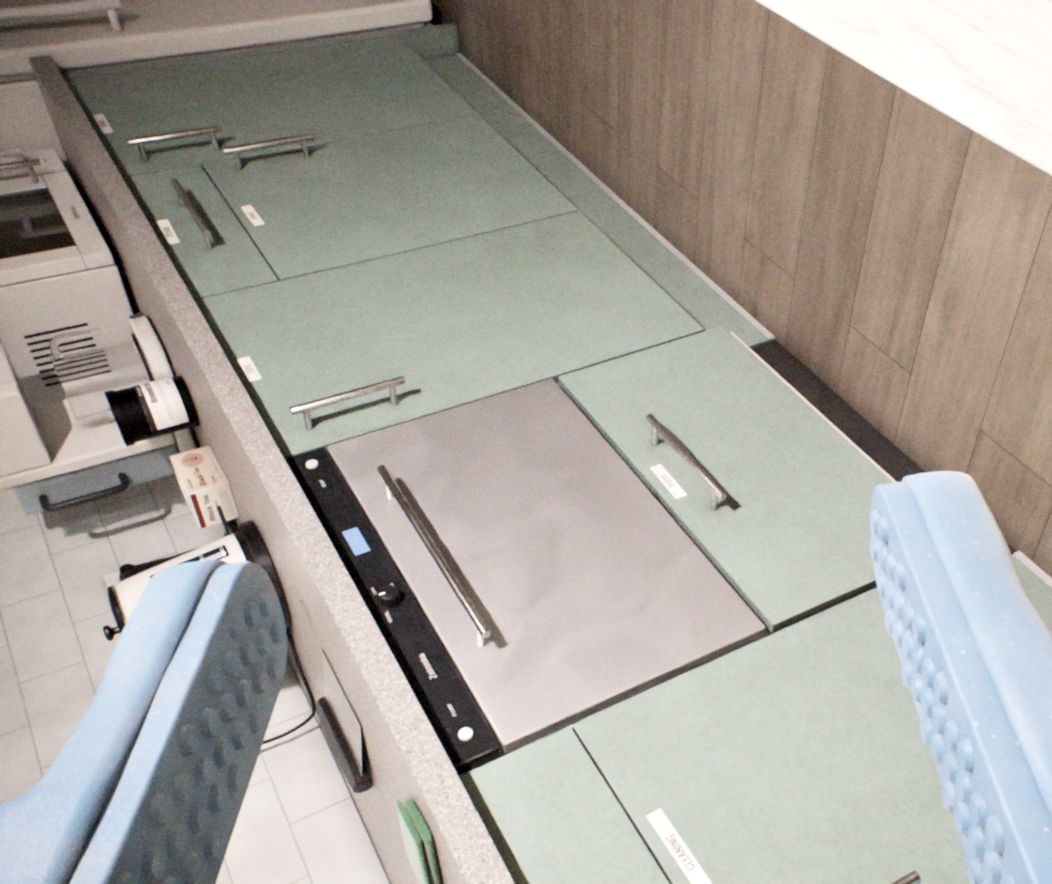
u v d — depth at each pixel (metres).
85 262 2.206
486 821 1.207
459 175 2.244
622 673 1.350
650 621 1.411
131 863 0.100
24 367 2.271
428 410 1.707
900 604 0.122
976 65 0.443
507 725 1.290
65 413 2.191
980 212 1.483
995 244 1.478
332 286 1.939
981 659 0.105
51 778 0.106
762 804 1.234
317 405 1.640
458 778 1.197
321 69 2.557
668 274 2.140
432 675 1.337
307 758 1.933
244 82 2.486
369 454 1.621
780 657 1.385
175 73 2.495
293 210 2.113
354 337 1.835
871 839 1.210
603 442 1.662
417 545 1.492
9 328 2.213
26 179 2.388
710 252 2.097
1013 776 0.094
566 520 1.538
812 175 1.760
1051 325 1.441
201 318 1.782
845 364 1.844
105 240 2.431
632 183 2.273
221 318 1.854
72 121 2.221
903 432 1.770
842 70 1.627
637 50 2.093
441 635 1.382
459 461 1.618
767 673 1.366
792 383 1.908
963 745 0.100
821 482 1.620
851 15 0.494
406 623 1.394
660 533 1.527
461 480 1.588
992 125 0.445
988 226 1.479
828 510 1.577
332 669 1.524
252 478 1.605
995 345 1.536
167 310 1.819
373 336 1.839
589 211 2.299
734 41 1.827
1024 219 1.424
